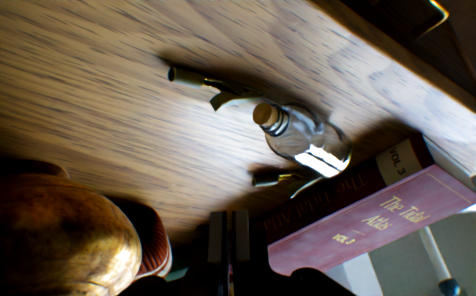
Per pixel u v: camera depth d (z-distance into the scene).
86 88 0.386
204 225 0.266
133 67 0.380
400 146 0.564
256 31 0.381
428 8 0.693
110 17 0.340
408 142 0.561
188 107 0.432
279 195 0.602
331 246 0.666
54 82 0.374
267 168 0.545
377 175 0.567
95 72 0.375
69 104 0.396
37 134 0.414
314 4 0.376
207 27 0.366
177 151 0.480
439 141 0.590
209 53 0.387
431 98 0.513
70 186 0.411
